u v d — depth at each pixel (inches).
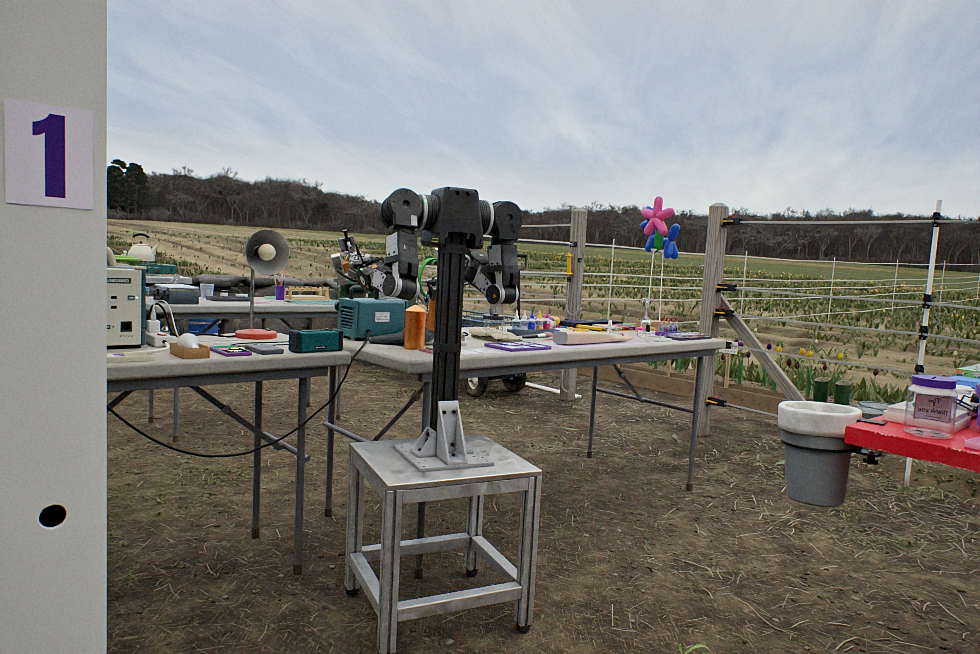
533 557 74.57
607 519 110.94
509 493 120.90
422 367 80.99
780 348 207.56
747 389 213.05
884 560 100.54
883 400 200.35
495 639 73.82
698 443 163.83
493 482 71.45
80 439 11.32
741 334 165.42
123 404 171.61
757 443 166.99
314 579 85.15
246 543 94.49
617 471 137.57
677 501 121.51
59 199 10.74
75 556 11.45
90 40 10.80
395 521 67.10
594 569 92.28
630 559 96.09
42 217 10.64
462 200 72.37
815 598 87.36
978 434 56.04
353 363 256.20
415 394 98.76
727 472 141.05
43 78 10.45
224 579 83.89
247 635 72.00
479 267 78.66
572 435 164.94
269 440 89.26
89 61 10.82
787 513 118.40
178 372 70.80
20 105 10.28
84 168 10.92
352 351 89.60
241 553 91.30
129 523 99.08
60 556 11.31
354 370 240.80
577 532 104.82
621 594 85.60
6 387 10.57
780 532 109.38
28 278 10.60
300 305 154.09
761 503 122.89
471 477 70.20
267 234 90.41
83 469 11.39
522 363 92.00
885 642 77.57
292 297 168.44
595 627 77.40
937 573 97.00
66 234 10.87
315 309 156.43
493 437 159.00
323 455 137.57
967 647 77.45
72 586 11.47
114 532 95.73
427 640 72.91
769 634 77.94
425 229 72.88
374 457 75.21
